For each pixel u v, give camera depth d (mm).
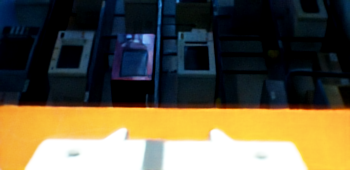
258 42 4888
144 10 4588
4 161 331
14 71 3776
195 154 206
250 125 358
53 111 365
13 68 3804
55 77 3814
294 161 201
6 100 3557
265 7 4647
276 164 198
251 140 347
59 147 211
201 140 347
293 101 2456
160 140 217
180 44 4062
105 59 4475
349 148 344
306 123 360
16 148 339
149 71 3804
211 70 3847
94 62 3857
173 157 203
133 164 197
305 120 362
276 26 4224
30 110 365
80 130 352
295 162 200
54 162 197
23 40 4052
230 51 4782
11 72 3780
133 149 210
